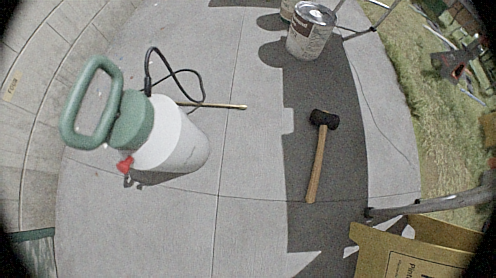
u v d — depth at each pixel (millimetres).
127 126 181
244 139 492
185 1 774
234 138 493
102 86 586
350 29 673
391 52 596
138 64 611
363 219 397
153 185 450
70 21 388
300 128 499
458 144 446
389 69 588
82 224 388
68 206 406
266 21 672
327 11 438
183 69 574
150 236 396
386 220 386
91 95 574
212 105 517
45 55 321
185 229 408
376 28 710
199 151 375
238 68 577
